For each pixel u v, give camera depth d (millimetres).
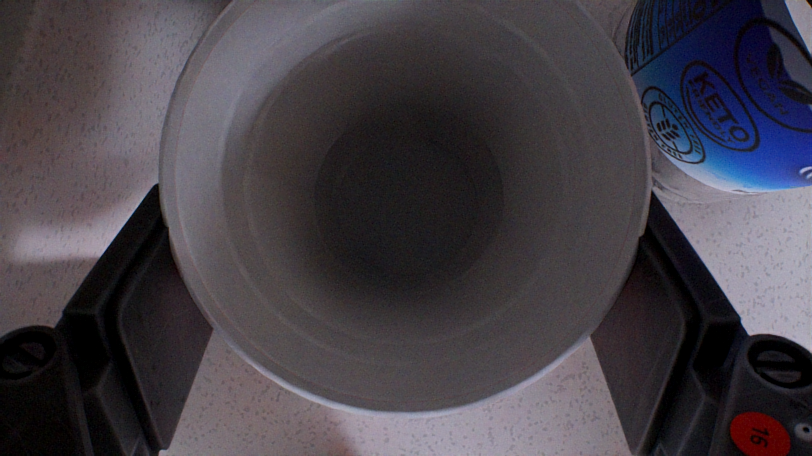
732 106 112
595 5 202
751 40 95
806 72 86
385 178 202
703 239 201
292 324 109
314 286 137
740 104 109
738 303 200
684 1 116
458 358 107
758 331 200
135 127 161
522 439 201
